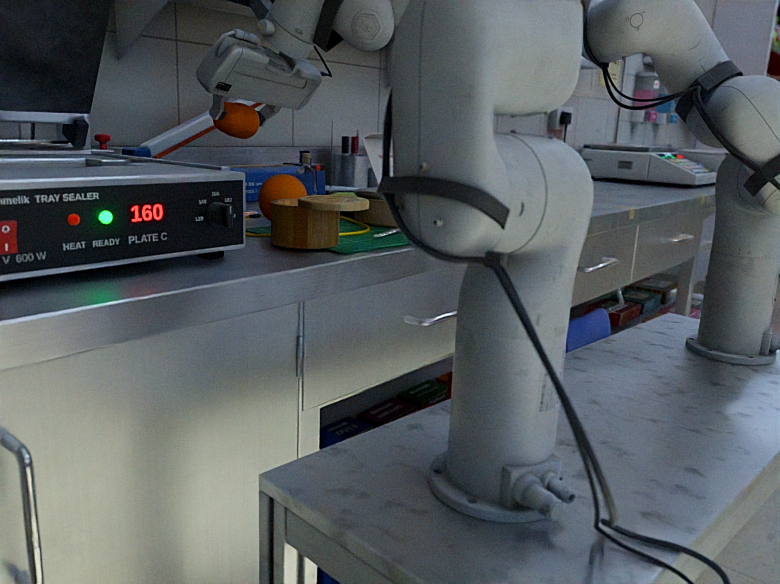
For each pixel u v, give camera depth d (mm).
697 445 718
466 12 442
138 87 1253
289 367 796
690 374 933
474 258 483
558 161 518
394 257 879
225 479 751
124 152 1111
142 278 676
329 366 851
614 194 1849
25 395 564
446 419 756
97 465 627
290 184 1024
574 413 413
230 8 1323
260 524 633
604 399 832
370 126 1758
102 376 614
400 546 525
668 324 1177
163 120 1304
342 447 681
